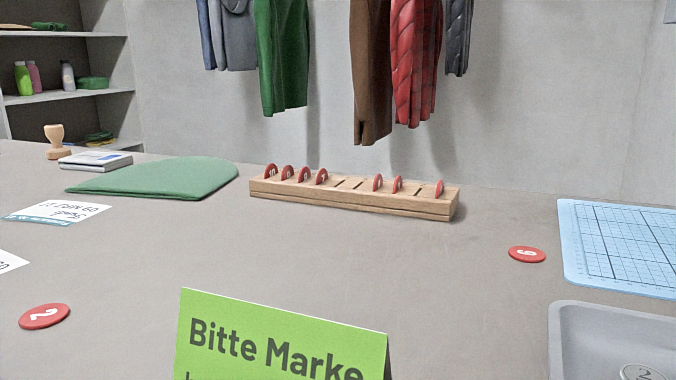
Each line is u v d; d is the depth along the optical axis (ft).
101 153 2.700
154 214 1.882
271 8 6.731
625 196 6.609
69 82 9.182
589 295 1.243
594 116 6.885
